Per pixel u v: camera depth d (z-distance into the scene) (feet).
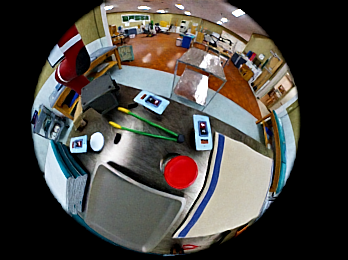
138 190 0.556
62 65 0.352
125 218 0.373
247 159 0.711
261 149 0.798
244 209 0.344
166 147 0.766
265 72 4.020
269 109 6.003
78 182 0.350
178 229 0.343
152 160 0.704
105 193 0.475
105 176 0.560
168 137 0.751
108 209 0.385
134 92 1.021
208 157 0.746
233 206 0.425
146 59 6.647
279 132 1.855
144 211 0.455
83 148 0.524
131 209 0.446
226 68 8.318
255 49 4.604
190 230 0.324
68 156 0.468
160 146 0.766
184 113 0.942
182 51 8.604
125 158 0.682
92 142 0.676
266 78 4.075
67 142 0.604
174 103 0.990
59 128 2.318
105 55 3.580
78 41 0.284
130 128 0.813
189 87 4.044
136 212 0.437
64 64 0.366
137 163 0.677
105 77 0.655
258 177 0.563
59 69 0.346
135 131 0.739
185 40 8.513
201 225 0.353
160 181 0.625
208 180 0.616
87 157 0.607
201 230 0.304
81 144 0.525
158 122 0.868
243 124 4.391
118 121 0.832
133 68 5.803
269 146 2.655
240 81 7.406
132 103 0.944
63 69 0.397
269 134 3.252
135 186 0.562
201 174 0.669
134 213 0.427
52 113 1.837
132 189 0.553
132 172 0.634
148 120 0.868
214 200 0.513
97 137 0.709
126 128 0.740
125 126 0.816
